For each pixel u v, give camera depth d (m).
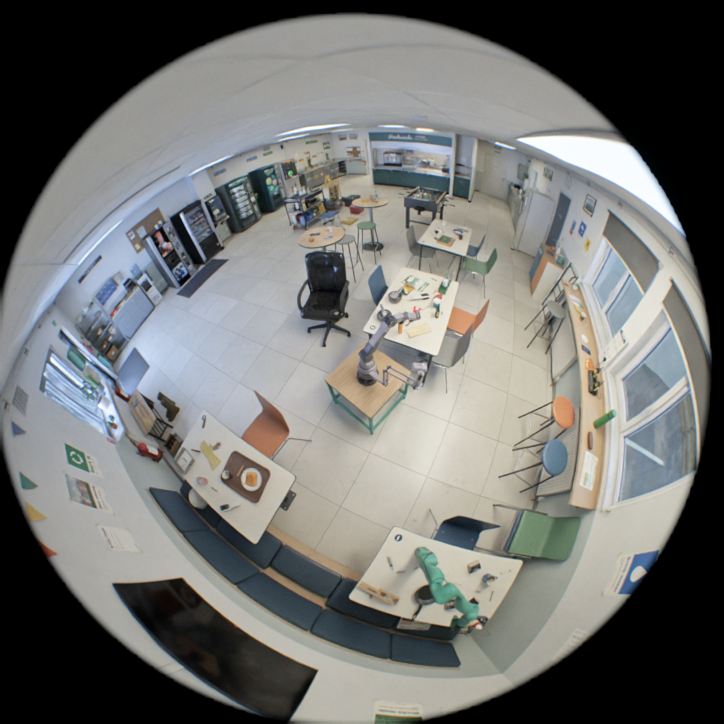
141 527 0.872
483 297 3.394
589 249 1.610
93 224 0.495
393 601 1.024
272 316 3.603
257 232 5.734
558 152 0.544
